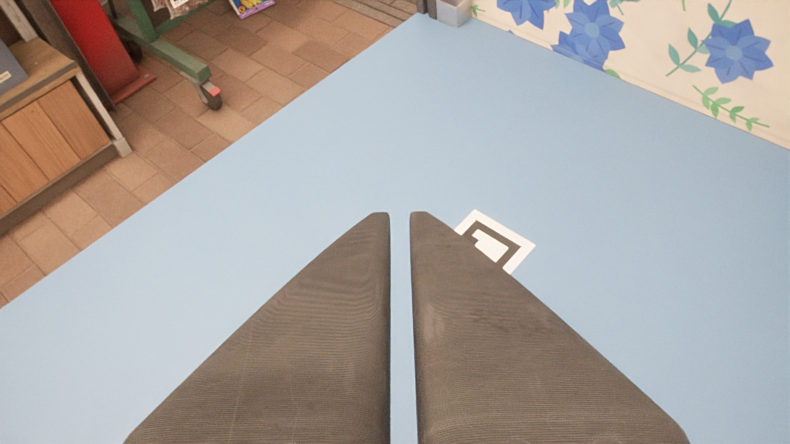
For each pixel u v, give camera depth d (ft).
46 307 2.163
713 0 2.092
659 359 1.792
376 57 2.872
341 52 7.017
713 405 1.692
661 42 2.338
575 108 2.503
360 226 0.456
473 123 2.514
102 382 1.949
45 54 5.623
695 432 1.652
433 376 0.308
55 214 5.860
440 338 0.332
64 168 5.801
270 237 2.251
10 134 5.279
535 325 0.340
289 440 0.268
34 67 5.506
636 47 2.432
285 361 0.315
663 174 2.231
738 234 2.033
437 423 0.280
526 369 0.306
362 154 2.472
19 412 1.915
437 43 2.888
